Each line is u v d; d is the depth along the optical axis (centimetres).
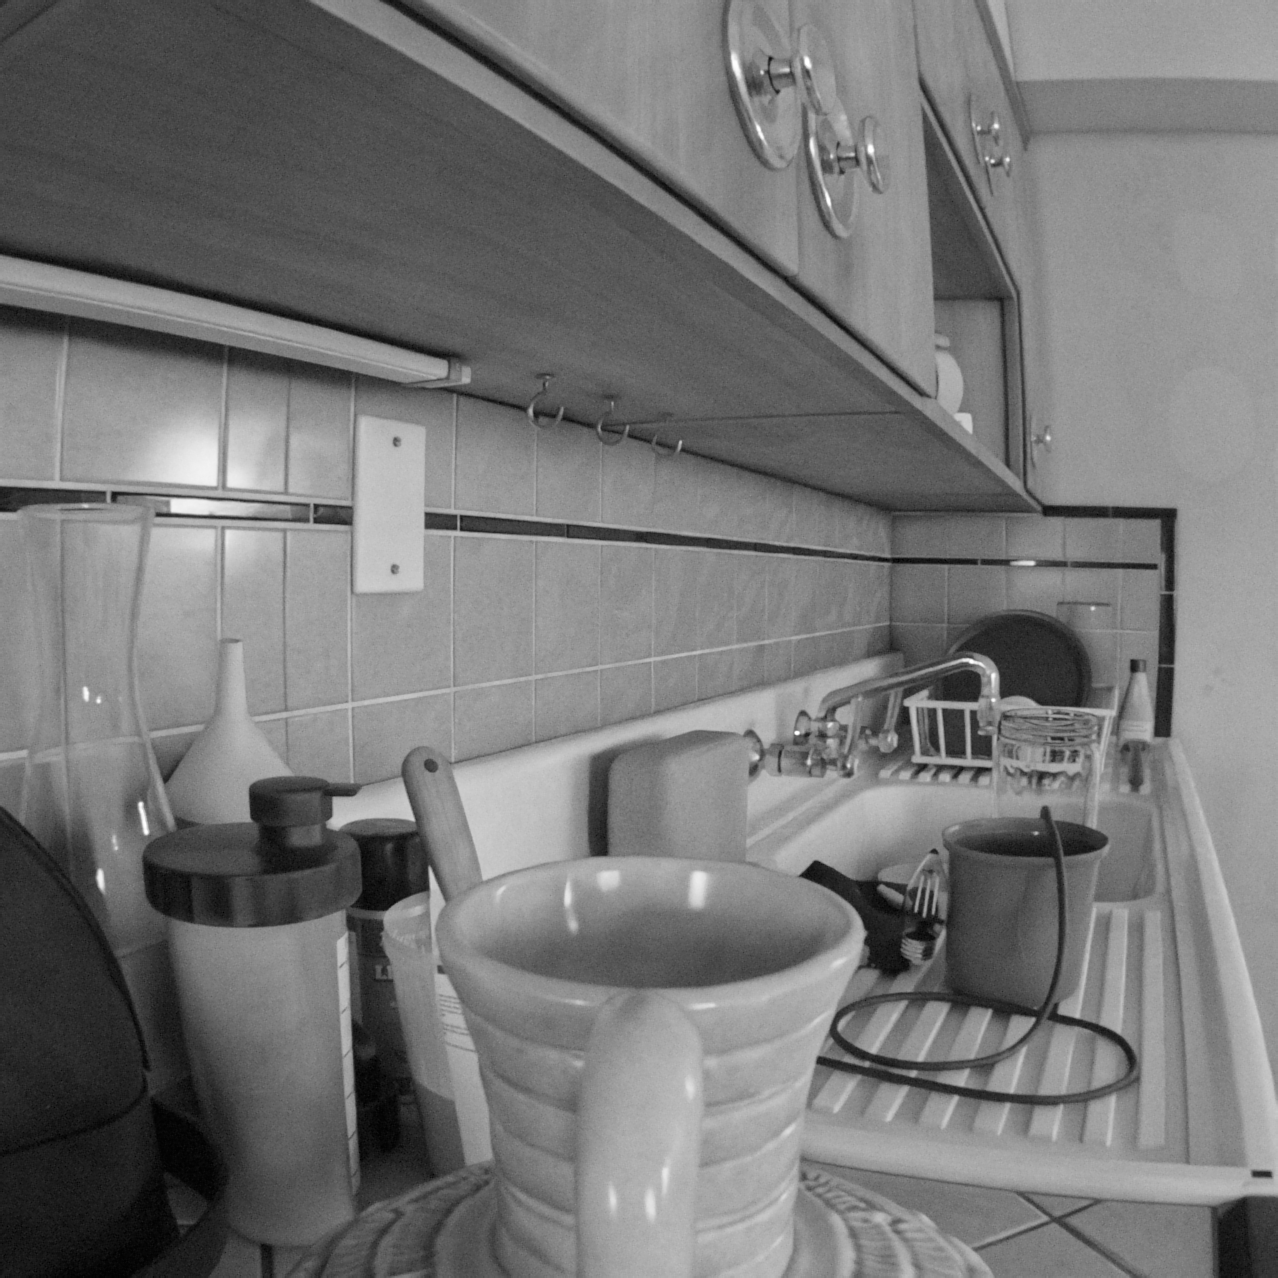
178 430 51.6
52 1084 27.1
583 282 46.0
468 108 26.5
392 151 29.8
